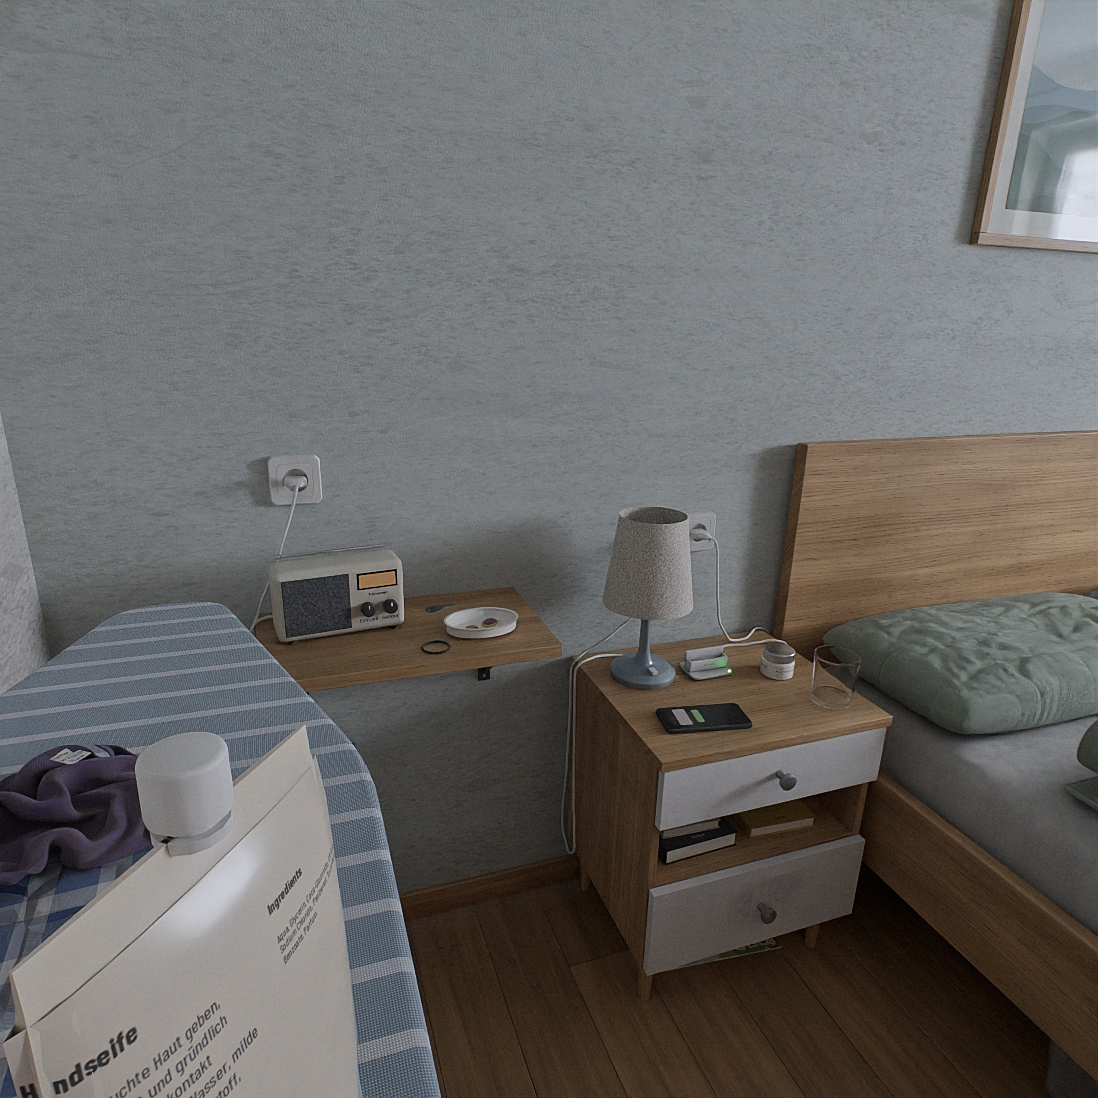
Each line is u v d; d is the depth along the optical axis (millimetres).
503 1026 1308
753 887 1295
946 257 1515
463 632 1160
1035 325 1652
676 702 1311
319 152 1079
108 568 1150
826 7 1272
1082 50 1466
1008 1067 1258
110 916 196
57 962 182
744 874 1277
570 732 1550
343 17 1040
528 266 1231
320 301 1139
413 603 1307
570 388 1321
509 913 1554
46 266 1009
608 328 1312
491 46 1114
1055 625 1541
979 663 1361
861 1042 1295
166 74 991
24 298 1012
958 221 1498
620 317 1313
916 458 1591
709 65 1234
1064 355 1710
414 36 1076
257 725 625
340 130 1080
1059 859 1108
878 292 1483
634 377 1357
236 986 224
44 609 1136
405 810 1469
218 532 1190
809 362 1477
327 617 1139
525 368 1282
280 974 242
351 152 1093
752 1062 1255
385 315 1178
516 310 1246
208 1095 214
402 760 1432
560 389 1315
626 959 1450
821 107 1324
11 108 948
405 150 1117
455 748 1465
